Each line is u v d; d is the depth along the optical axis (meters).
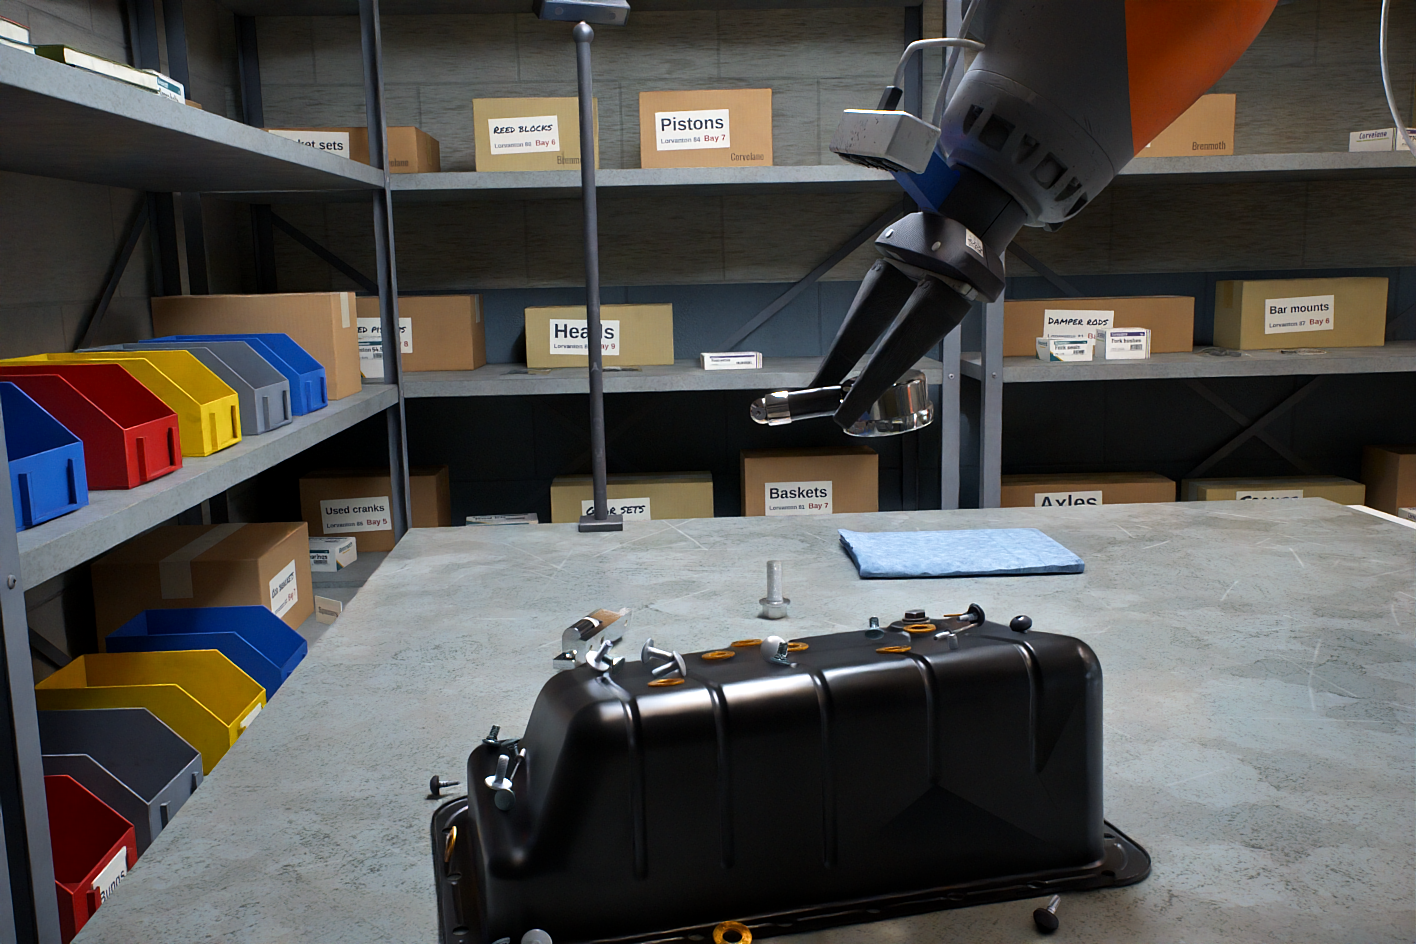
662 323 2.752
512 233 2.900
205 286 2.454
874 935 0.675
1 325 1.862
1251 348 2.810
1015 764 0.719
